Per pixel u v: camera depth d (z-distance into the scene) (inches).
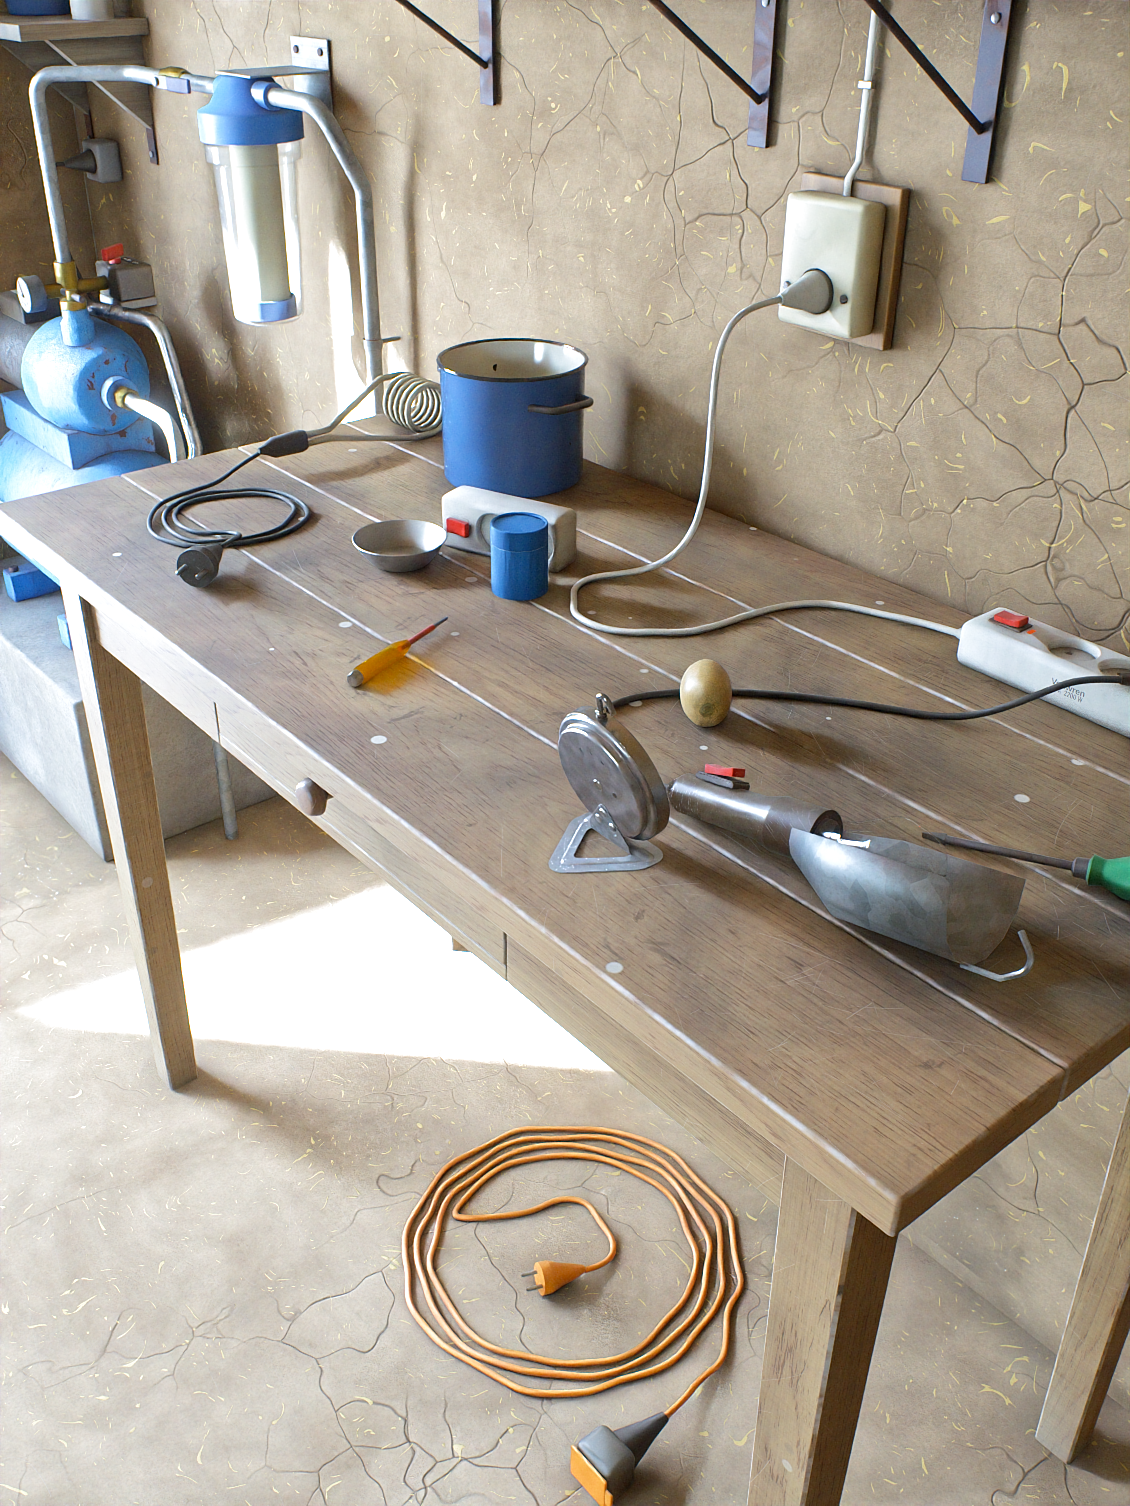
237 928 84.30
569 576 51.60
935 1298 61.98
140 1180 67.55
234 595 50.08
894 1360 59.30
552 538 51.00
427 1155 69.05
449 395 57.17
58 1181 67.44
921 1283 62.67
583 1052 75.33
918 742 41.48
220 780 89.78
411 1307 61.21
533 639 47.17
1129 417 42.91
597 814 36.62
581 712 35.11
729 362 55.13
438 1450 55.74
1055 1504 53.82
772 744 41.34
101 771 63.24
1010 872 35.91
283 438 60.06
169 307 92.59
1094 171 41.14
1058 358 44.11
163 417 78.23
